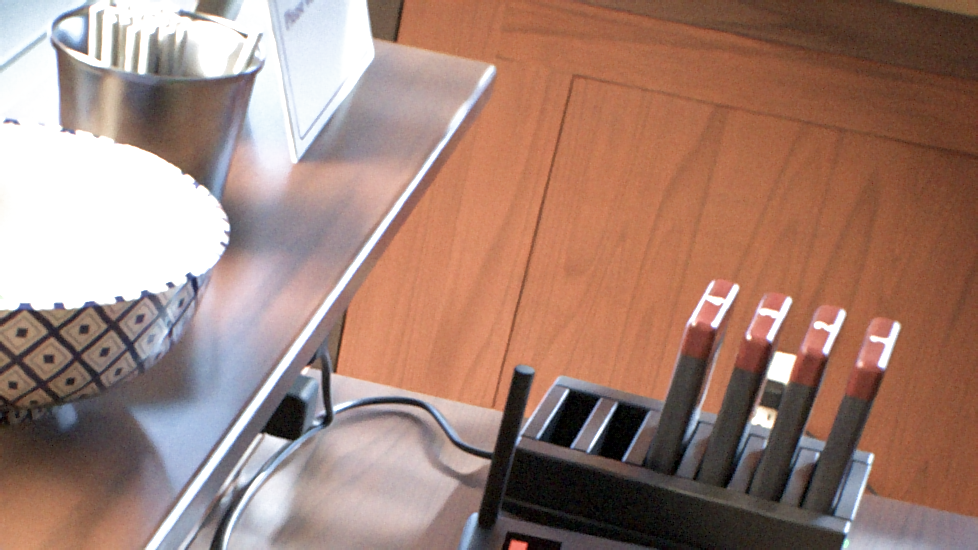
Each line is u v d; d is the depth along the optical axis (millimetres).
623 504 926
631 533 933
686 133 1956
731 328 2055
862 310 2016
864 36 1869
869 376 876
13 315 557
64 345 570
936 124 1901
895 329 906
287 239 754
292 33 807
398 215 797
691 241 2014
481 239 2057
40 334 564
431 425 1010
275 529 914
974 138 1901
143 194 650
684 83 1928
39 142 656
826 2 1860
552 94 1961
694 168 1973
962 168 1920
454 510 948
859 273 1996
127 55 708
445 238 2068
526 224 2038
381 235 776
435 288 2100
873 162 1934
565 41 1930
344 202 788
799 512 912
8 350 566
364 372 2172
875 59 1878
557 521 940
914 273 1985
